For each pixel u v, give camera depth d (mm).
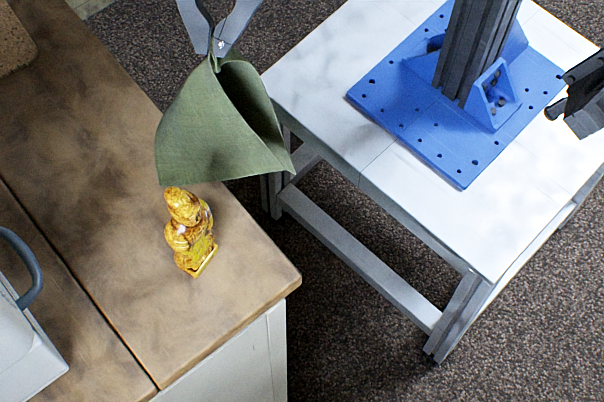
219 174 729
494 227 1137
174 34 1828
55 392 669
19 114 775
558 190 1162
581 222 1659
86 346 685
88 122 773
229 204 741
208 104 650
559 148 1190
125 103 783
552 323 1570
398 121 1192
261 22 1846
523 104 1208
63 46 808
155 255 720
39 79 792
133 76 1781
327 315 1568
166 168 745
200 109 660
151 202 741
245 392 907
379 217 1654
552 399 1510
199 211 619
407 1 1294
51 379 662
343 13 1282
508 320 1571
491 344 1551
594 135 1200
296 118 1202
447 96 1208
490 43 1065
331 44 1257
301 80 1229
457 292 1215
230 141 684
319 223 1496
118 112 778
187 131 694
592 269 1617
